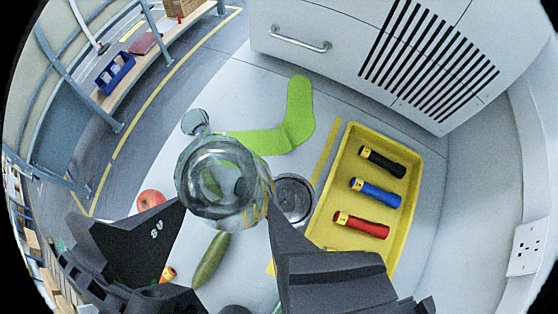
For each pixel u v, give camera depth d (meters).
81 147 1.125
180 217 0.108
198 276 0.298
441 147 0.484
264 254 0.357
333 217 0.382
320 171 0.429
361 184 0.395
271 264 0.350
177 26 1.452
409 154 0.427
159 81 1.432
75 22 0.399
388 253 0.362
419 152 0.470
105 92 1.065
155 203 0.311
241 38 1.667
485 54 0.198
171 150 0.417
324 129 0.468
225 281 0.326
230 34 1.686
